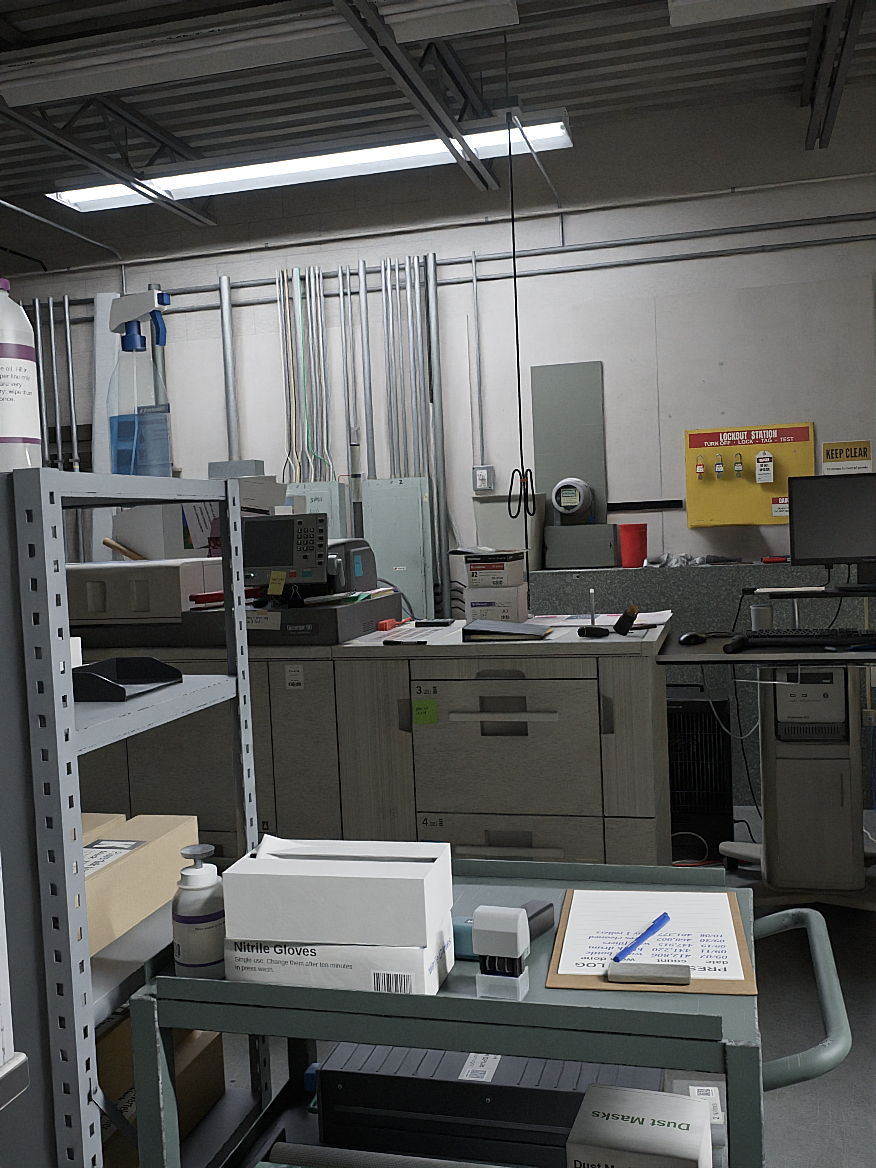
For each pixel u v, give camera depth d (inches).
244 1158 59.11
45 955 48.48
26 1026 49.11
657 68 188.44
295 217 229.75
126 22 161.30
